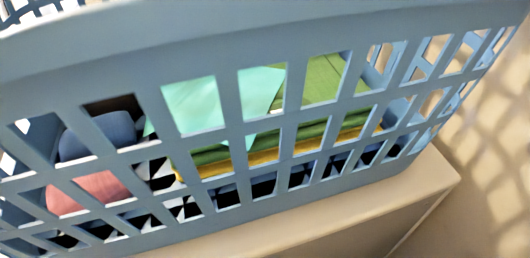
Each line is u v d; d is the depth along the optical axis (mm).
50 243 211
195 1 93
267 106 350
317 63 420
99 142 142
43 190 339
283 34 127
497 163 335
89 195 176
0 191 142
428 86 206
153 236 259
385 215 358
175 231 266
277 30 125
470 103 358
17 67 85
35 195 322
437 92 413
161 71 122
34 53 85
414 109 228
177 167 183
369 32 143
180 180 318
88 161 150
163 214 230
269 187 345
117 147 357
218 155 312
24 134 333
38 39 83
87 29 87
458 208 421
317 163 248
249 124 172
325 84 384
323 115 191
